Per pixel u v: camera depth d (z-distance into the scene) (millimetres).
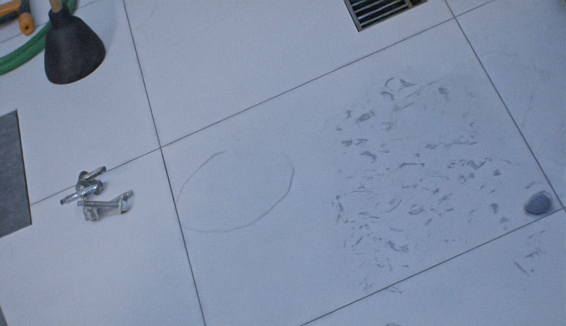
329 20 3456
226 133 3268
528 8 3267
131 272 3035
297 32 3459
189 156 3249
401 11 3401
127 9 3747
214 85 3408
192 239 3051
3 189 3365
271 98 3310
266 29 3505
